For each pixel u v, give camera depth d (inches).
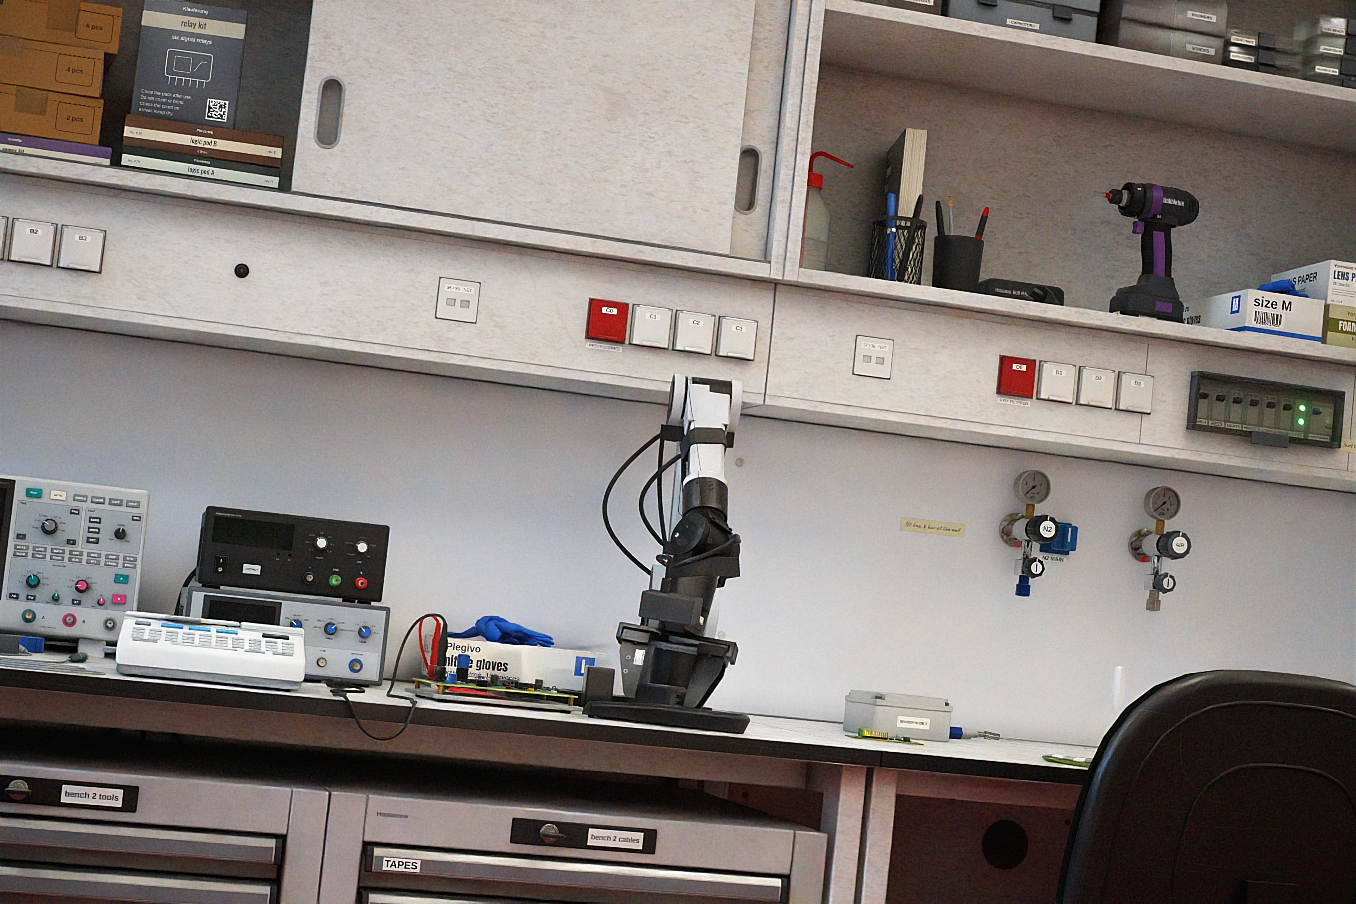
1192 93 142.49
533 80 128.13
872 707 124.84
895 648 140.48
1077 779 109.98
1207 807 99.95
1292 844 101.29
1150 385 137.27
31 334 128.71
